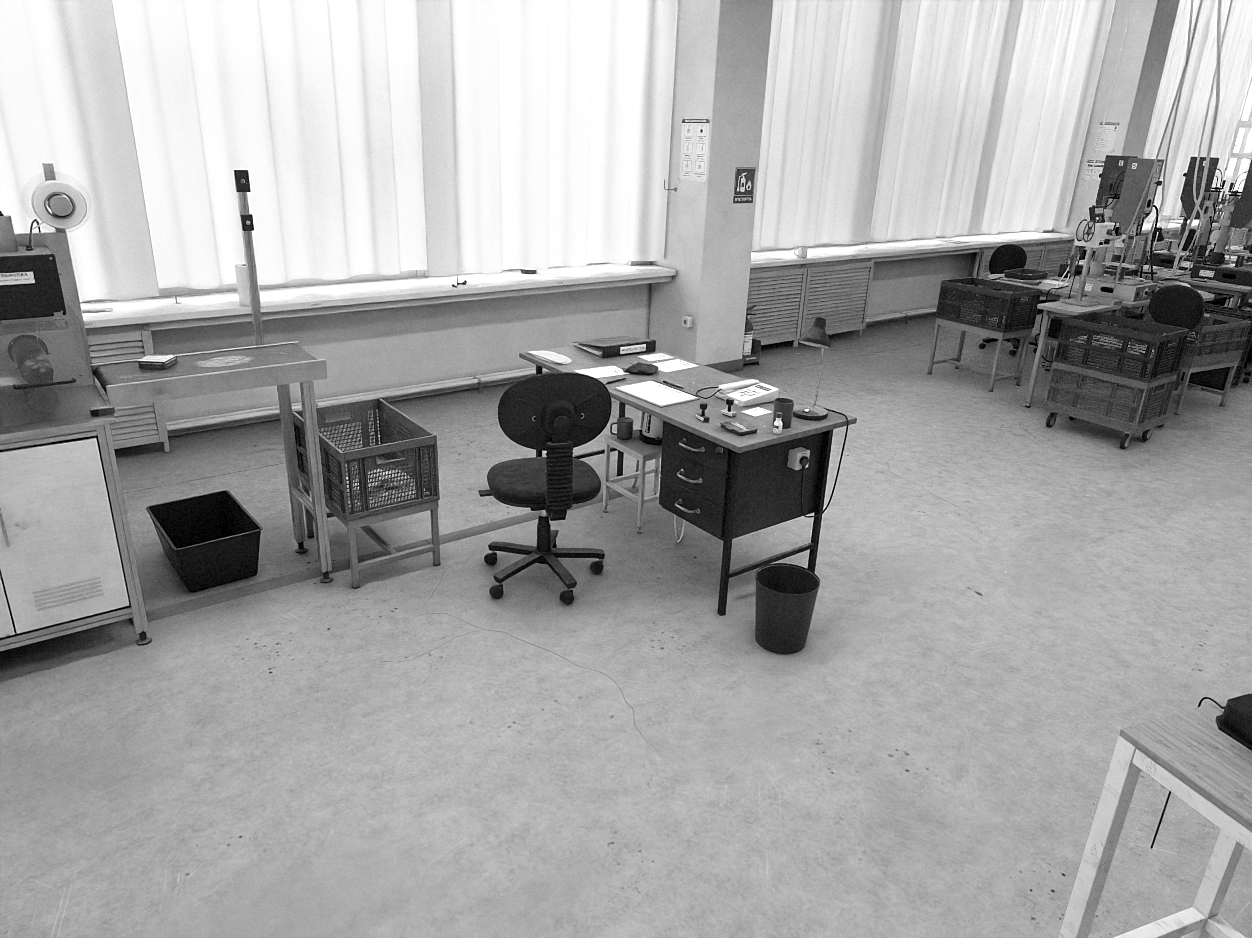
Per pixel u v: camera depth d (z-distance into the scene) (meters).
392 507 3.564
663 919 2.154
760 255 7.554
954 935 2.140
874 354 7.654
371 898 2.181
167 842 2.324
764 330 7.456
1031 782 2.656
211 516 3.904
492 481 3.502
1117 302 6.121
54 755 2.617
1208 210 7.799
